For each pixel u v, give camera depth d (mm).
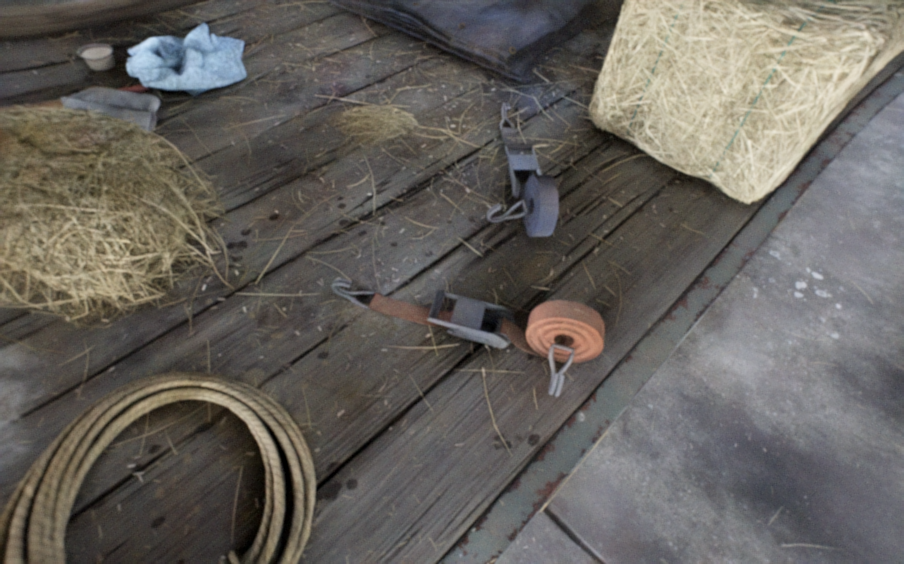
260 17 1545
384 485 716
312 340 853
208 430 747
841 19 898
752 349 2006
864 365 1992
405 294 926
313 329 867
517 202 1105
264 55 1413
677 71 1059
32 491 657
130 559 638
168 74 1243
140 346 828
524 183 1138
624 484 1644
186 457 720
